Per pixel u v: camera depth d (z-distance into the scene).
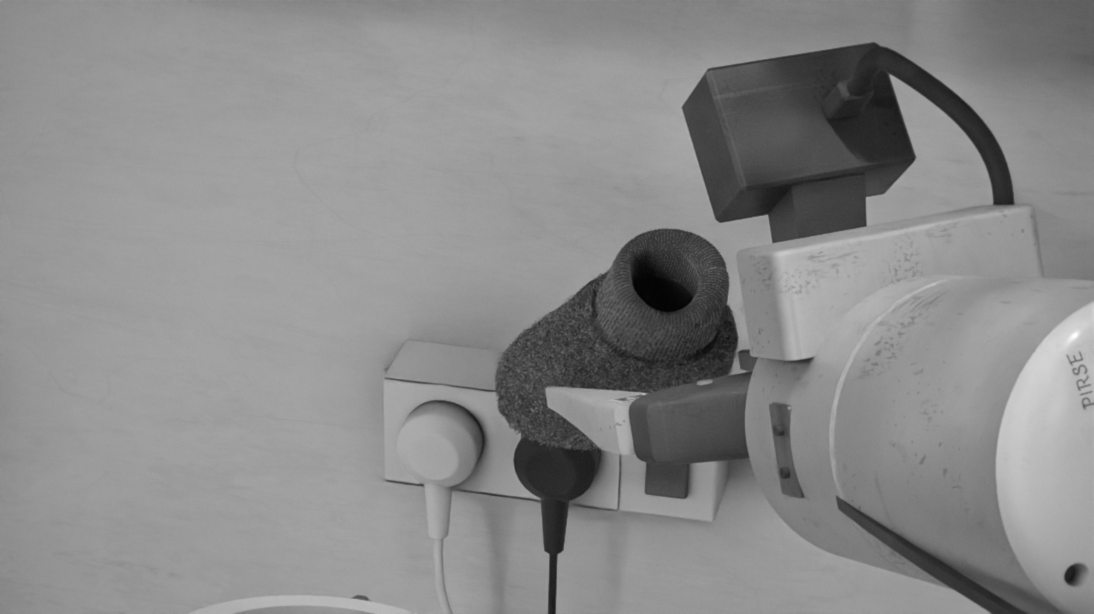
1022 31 1.142
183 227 1.276
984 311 0.764
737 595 1.295
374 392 1.292
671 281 1.106
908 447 0.764
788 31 1.165
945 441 0.743
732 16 1.168
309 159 1.245
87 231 1.289
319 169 1.246
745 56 1.175
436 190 1.237
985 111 1.161
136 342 1.310
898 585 1.273
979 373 0.737
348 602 1.110
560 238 1.233
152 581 1.370
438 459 1.229
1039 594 0.723
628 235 1.225
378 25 1.208
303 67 1.225
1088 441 0.708
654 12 1.175
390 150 1.233
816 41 1.164
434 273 1.256
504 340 1.263
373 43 1.212
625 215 1.221
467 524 1.312
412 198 1.242
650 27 1.179
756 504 1.271
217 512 1.342
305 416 1.306
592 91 1.198
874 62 0.869
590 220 1.226
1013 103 1.157
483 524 1.310
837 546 0.859
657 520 1.287
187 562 1.360
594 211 1.224
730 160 0.895
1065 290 0.747
